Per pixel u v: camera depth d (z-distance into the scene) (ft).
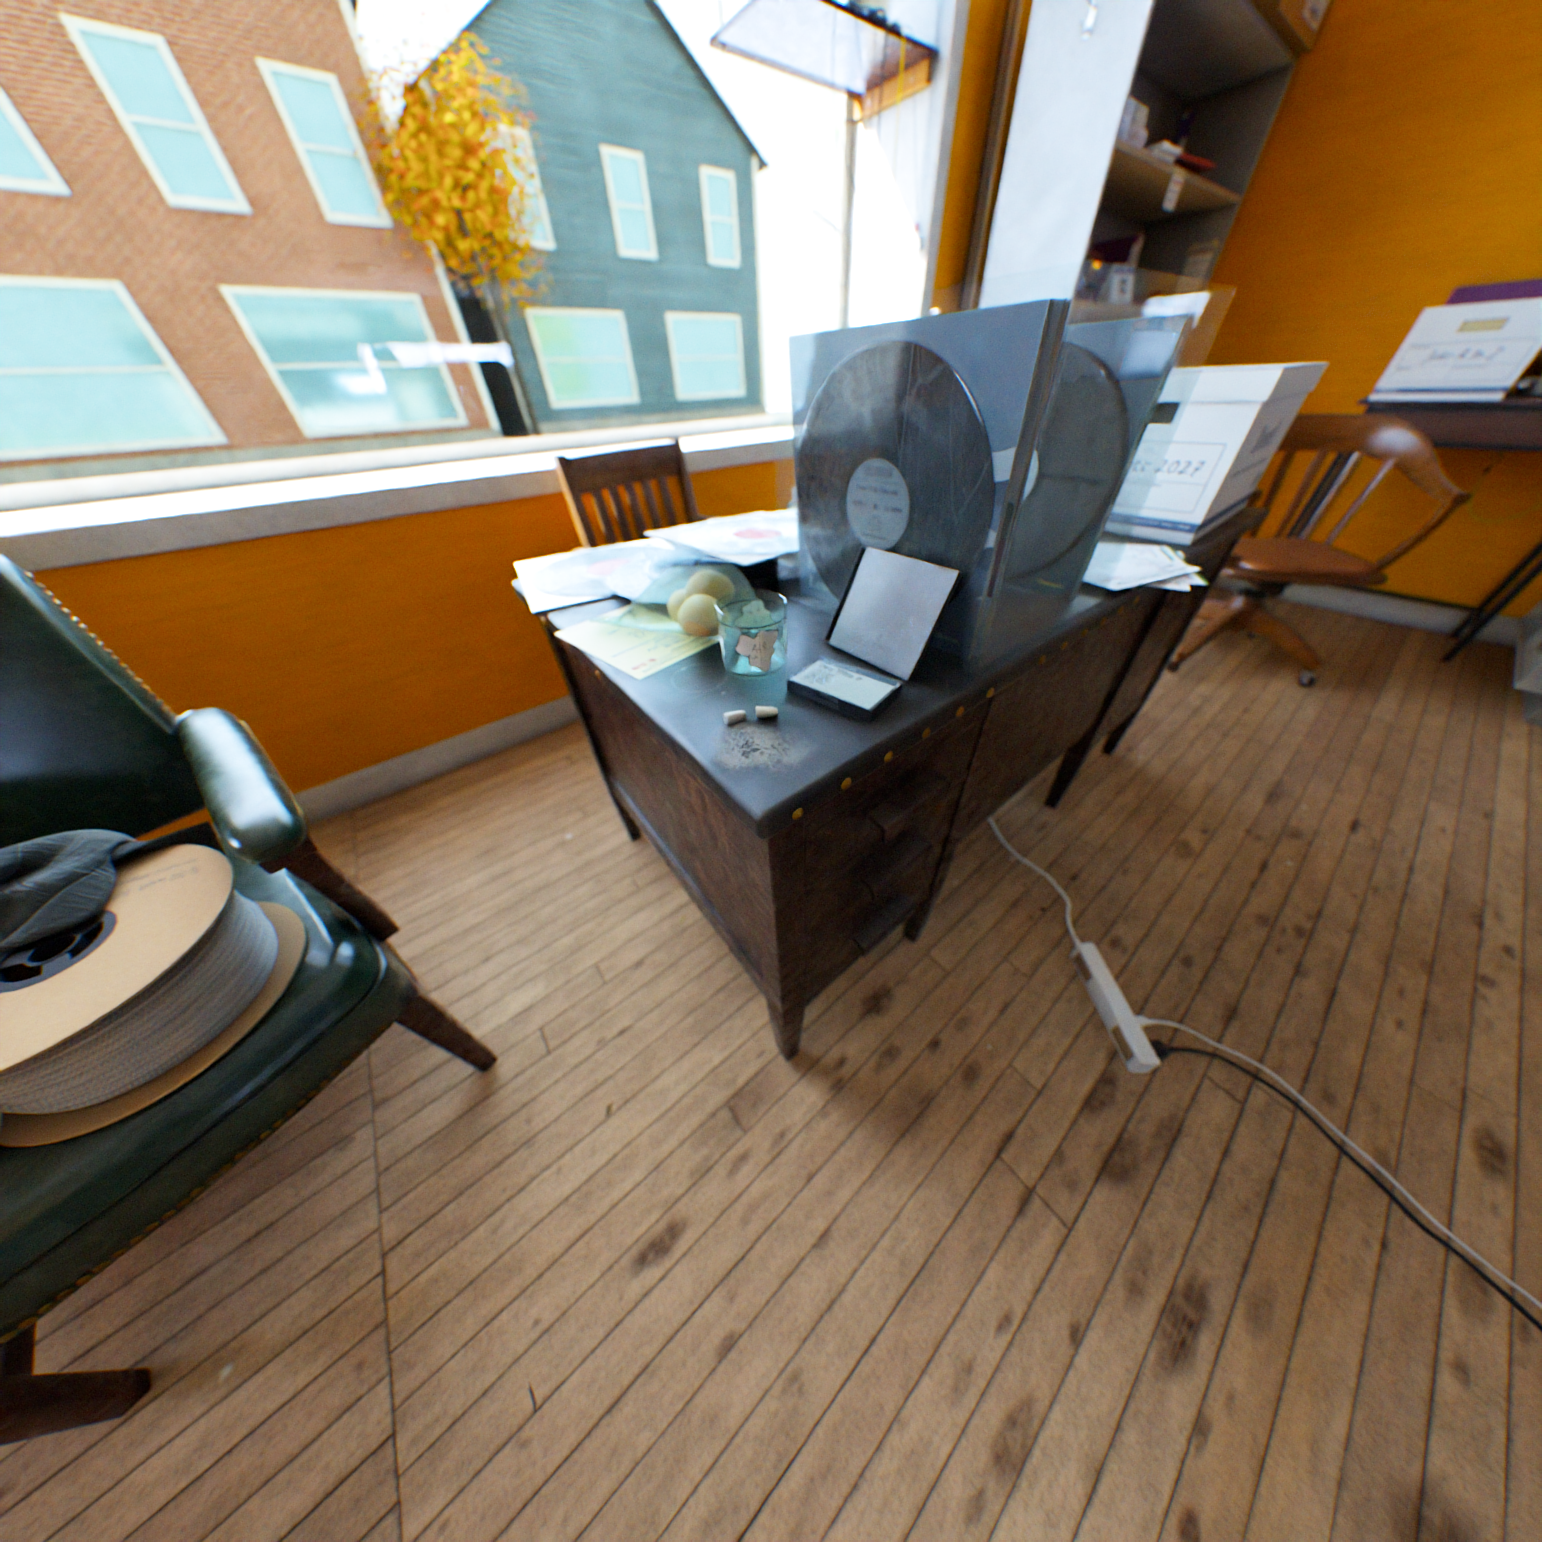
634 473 4.786
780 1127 2.651
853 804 1.696
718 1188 2.460
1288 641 5.911
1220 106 6.461
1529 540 6.130
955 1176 2.462
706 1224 2.357
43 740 2.082
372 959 2.156
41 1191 1.466
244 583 3.650
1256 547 5.641
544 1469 1.838
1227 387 2.481
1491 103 5.219
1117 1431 1.855
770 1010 2.487
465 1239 2.348
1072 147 4.932
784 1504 1.762
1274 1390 1.915
